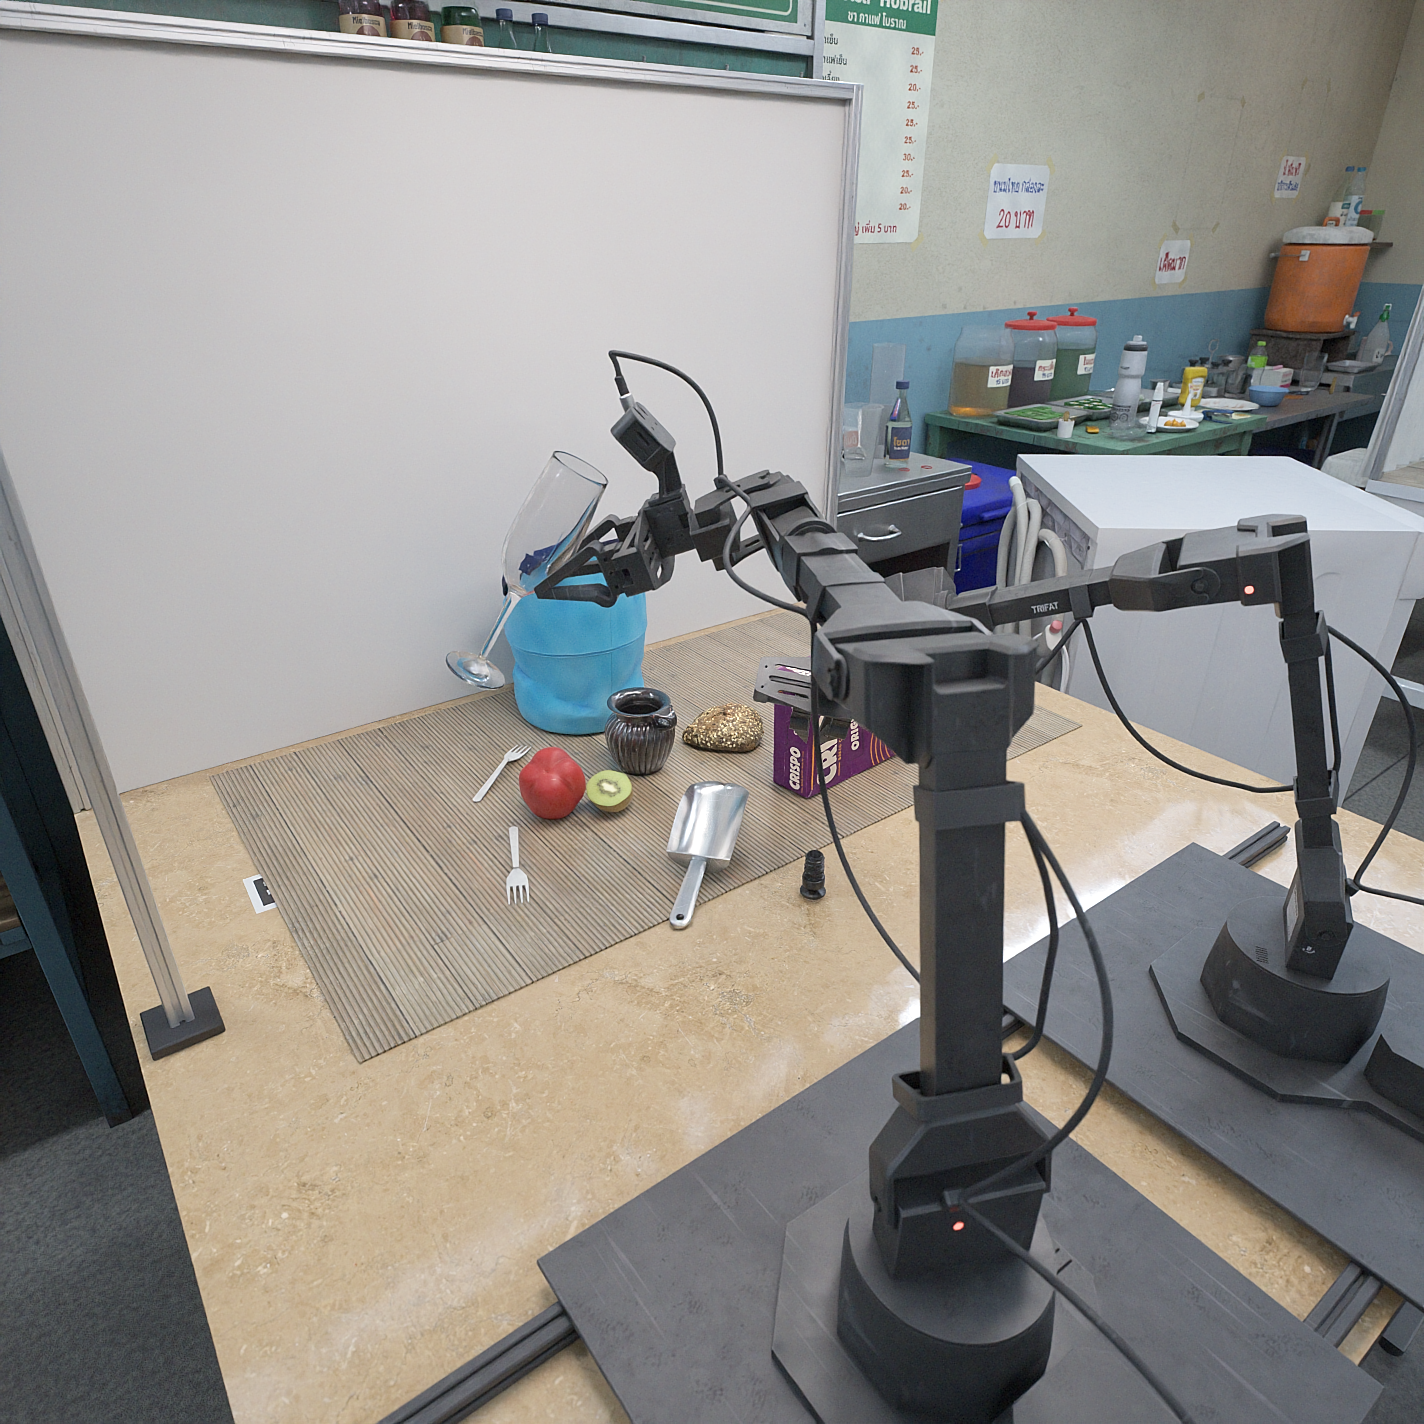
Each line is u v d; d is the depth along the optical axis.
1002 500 2.650
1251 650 1.847
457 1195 0.727
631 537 0.798
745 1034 0.870
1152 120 3.347
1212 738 1.942
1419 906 1.028
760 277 1.519
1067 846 1.128
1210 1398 0.577
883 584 0.631
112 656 1.171
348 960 0.953
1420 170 4.229
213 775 1.270
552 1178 0.740
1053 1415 0.521
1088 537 1.815
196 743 1.270
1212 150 3.616
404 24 1.681
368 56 1.080
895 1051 0.817
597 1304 0.628
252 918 1.015
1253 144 3.760
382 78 1.113
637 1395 0.579
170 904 1.036
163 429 1.114
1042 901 1.037
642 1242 0.666
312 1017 0.889
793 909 1.026
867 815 1.182
